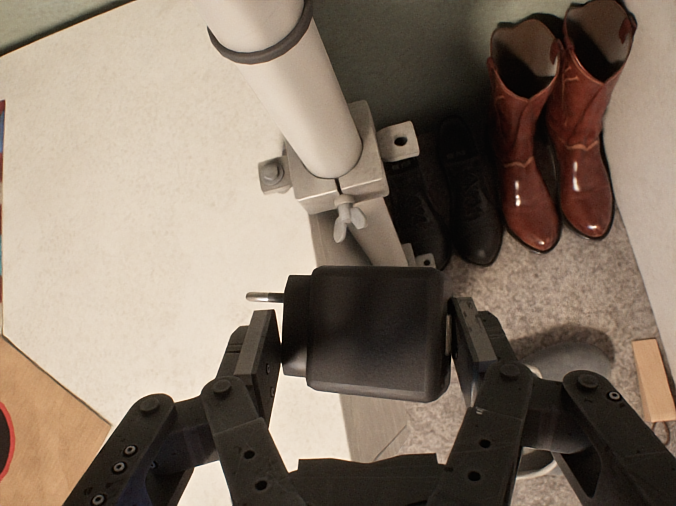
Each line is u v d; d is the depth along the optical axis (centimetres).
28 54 51.3
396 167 96.5
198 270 40.5
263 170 37.9
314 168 34.3
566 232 89.0
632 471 9.6
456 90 86.0
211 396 13.0
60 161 46.6
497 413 11.0
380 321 15.5
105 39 49.0
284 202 40.1
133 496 10.8
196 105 44.3
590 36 73.4
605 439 10.5
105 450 11.5
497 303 89.1
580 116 76.4
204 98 44.3
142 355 40.0
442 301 15.2
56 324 42.6
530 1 66.7
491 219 87.9
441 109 91.4
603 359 79.0
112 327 41.2
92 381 40.5
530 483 81.2
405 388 15.0
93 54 48.9
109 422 39.3
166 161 43.7
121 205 43.8
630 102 73.2
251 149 42.0
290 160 36.6
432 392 14.8
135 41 47.9
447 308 16.0
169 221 42.2
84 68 48.7
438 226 90.1
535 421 12.4
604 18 68.6
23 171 47.5
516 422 10.6
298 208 39.7
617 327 83.5
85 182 45.3
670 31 57.5
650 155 71.2
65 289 43.2
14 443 40.8
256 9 19.2
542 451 80.9
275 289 38.7
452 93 86.7
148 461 11.5
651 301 82.3
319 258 39.7
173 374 39.0
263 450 10.6
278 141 41.5
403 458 10.9
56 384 41.1
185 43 46.3
